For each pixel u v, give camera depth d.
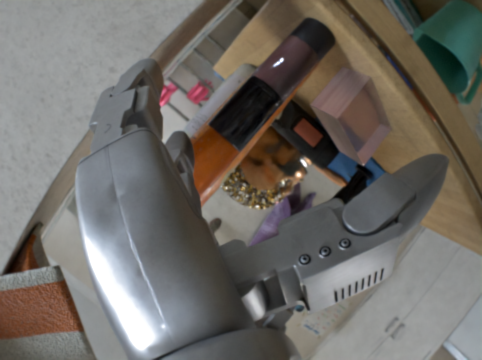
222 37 2.119
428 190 0.104
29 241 0.230
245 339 0.068
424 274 2.351
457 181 0.269
